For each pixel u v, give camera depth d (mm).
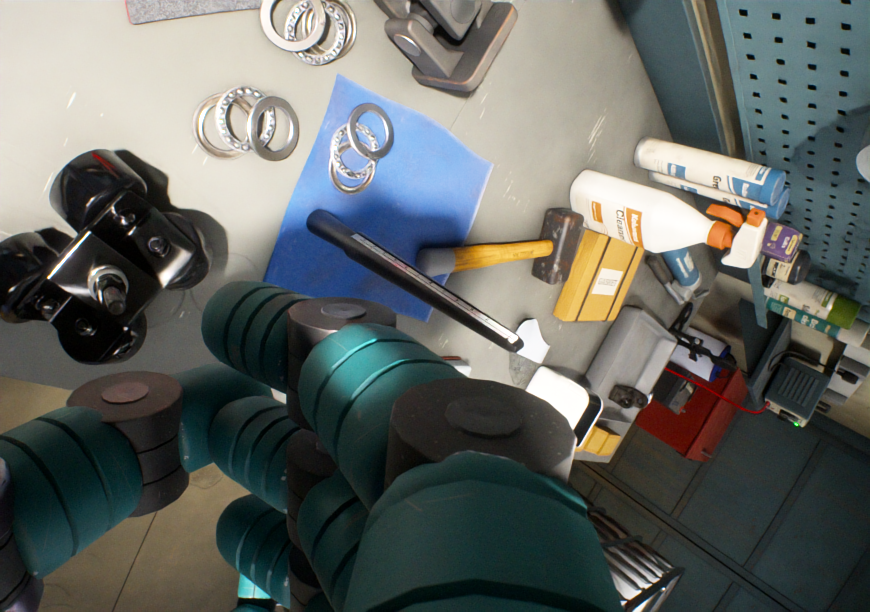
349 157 455
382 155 459
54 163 300
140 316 349
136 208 316
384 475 74
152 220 332
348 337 98
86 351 316
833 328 1036
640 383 1300
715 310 1985
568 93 630
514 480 57
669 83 725
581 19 588
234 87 356
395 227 527
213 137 367
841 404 1825
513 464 60
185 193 370
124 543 1440
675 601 3007
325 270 489
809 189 796
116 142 322
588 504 2296
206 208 387
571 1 564
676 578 2091
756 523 2882
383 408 78
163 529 1525
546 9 543
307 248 465
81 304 318
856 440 2613
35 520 90
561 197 717
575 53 607
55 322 314
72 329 316
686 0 553
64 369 356
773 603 2673
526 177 643
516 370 839
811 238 889
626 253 881
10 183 286
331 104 421
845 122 557
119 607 1514
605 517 2232
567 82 620
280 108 387
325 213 445
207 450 139
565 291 825
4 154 276
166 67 324
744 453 3049
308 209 449
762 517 2873
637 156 806
